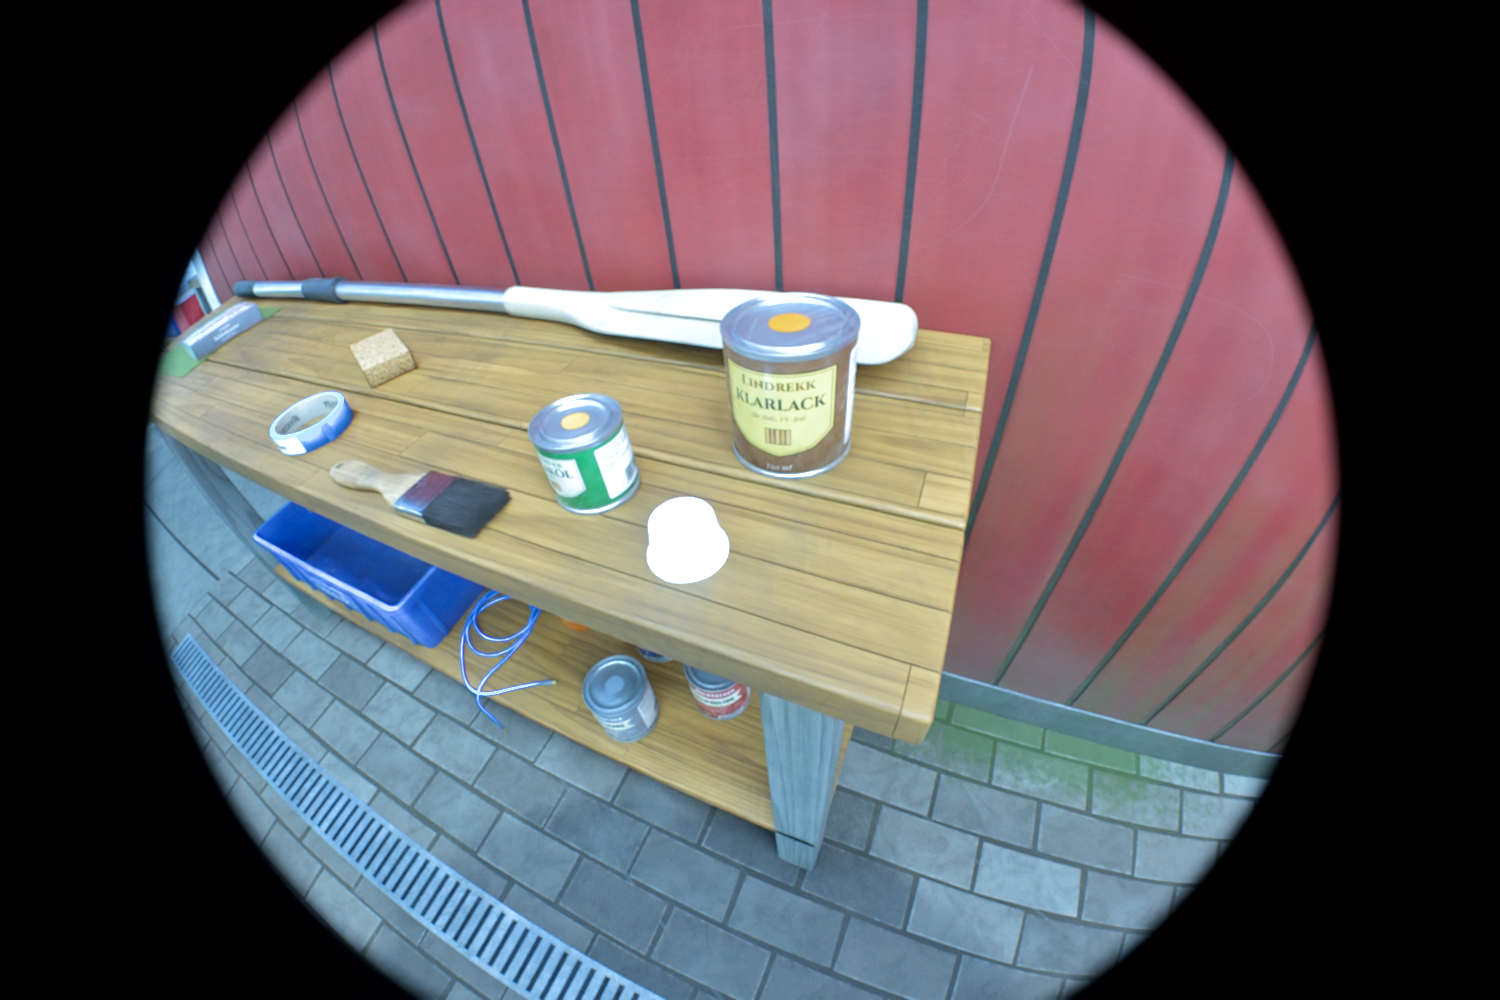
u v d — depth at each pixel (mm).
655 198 639
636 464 468
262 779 1069
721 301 651
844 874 913
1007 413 648
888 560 368
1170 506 630
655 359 611
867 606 341
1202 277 455
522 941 850
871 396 518
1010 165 469
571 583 375
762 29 469
